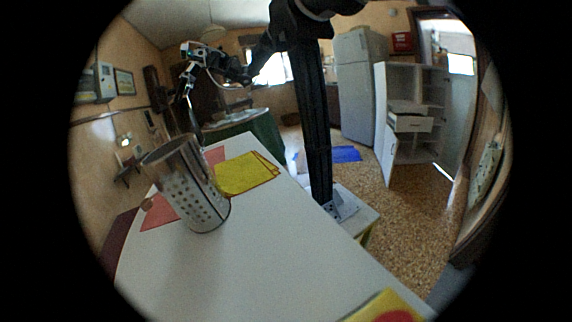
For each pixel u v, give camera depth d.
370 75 1.373
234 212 0.287
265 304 0.118
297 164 1.830
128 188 0.668
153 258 0.162
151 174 0.158
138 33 0.811
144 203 0.314
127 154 0.766
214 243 0.216
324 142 0.409
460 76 0.570
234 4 1.376
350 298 0.108
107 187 0.434
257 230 0.239
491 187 0.252
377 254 0.665
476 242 0.207
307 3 0.168
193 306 0.099
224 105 2.879
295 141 2.519
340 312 0.094
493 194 0.208
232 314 0.100
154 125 1.393
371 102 1.525
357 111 1.783
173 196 0.190
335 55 1.668
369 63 1.307
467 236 0.301
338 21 1.838
